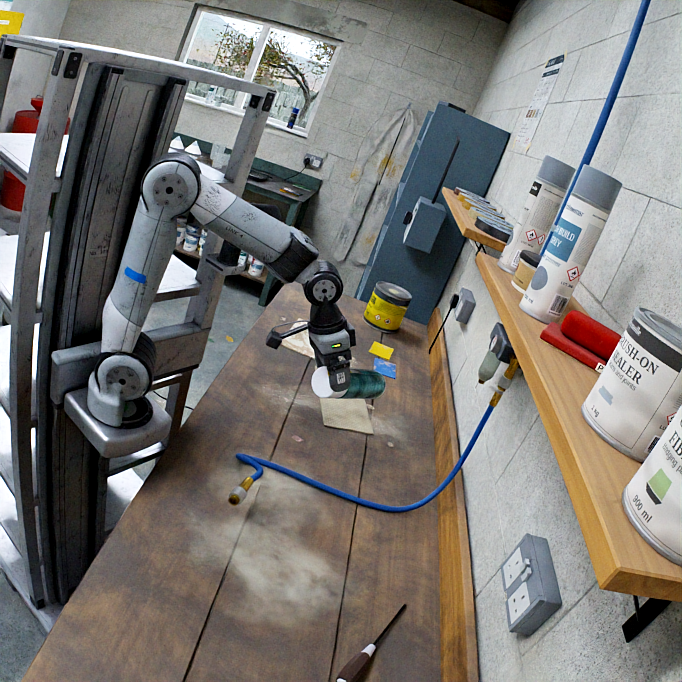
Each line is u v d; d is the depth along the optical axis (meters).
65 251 0.845
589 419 0.475
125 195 0.911
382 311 2.150
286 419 1.409
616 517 0.341
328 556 1.019
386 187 4.296
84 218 0.822
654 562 0.302
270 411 1.410
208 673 0.683
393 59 3.925
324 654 0.795
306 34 3.989
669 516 0.310
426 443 1.542
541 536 0.802
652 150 0.861
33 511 1.075
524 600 0.681
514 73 2.689
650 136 0.881
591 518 0.346
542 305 0.741
